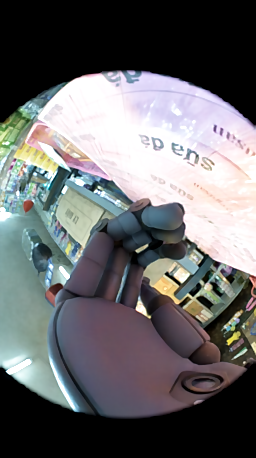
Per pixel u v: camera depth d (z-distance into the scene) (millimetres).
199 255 1302
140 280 63
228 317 1099
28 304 759
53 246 2050
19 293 757
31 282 1032
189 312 1373
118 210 449
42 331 626
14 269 919
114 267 52
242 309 874
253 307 624
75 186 534
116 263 54
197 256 1338
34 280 1098
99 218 511
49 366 299
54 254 1877
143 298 60
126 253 60
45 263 929
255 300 646
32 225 2007
